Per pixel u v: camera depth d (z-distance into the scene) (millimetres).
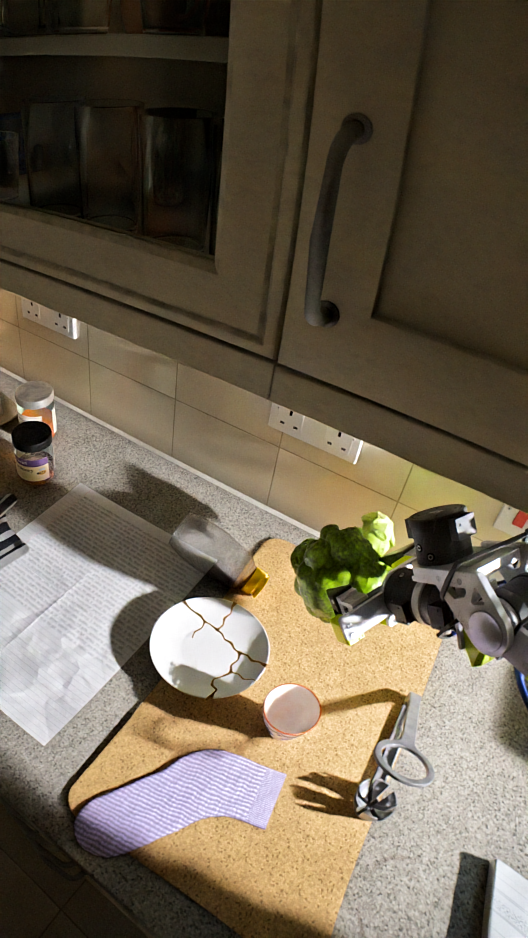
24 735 630
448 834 511
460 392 344
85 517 944
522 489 339
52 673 706
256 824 532
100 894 1076
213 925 453
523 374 311
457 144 285
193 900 472
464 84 266
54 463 1031
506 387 321
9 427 1138
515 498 345
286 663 715
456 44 258
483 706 636
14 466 1044
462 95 270
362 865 493
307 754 604
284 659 720
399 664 701
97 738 631
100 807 551
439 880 477
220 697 656
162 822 537
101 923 1026
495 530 692
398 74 280
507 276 300
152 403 1030
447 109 279
